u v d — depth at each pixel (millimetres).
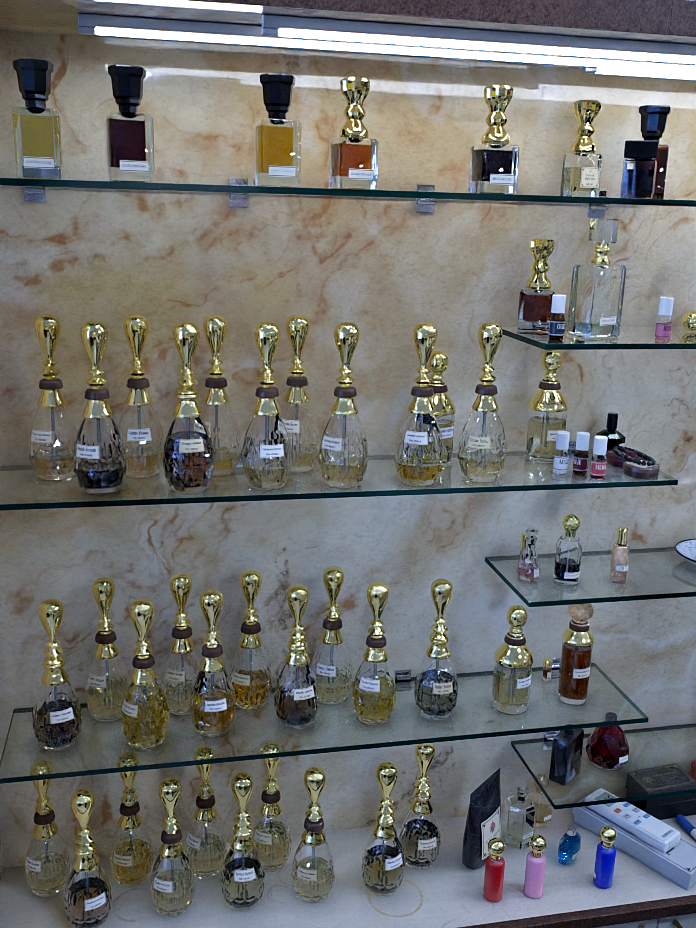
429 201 1576
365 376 1655
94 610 1665
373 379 1660
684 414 1808
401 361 1662
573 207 1653
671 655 1952
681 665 1964
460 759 1910
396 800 1904
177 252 1533
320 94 1515
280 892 1717
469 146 1587
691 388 1797
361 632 1787
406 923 1651
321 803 1869
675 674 1967
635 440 1801
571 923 1671
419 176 1583
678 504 1859
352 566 1747
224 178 1518
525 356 1708
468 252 1635
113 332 1546
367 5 1196
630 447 1803
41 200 1468
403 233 1603
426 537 1763
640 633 1921
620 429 1788
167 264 1535
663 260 1715
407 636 1810
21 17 1293
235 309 1577
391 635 1802
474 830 1761
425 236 1612
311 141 1531
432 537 1765
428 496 1741
